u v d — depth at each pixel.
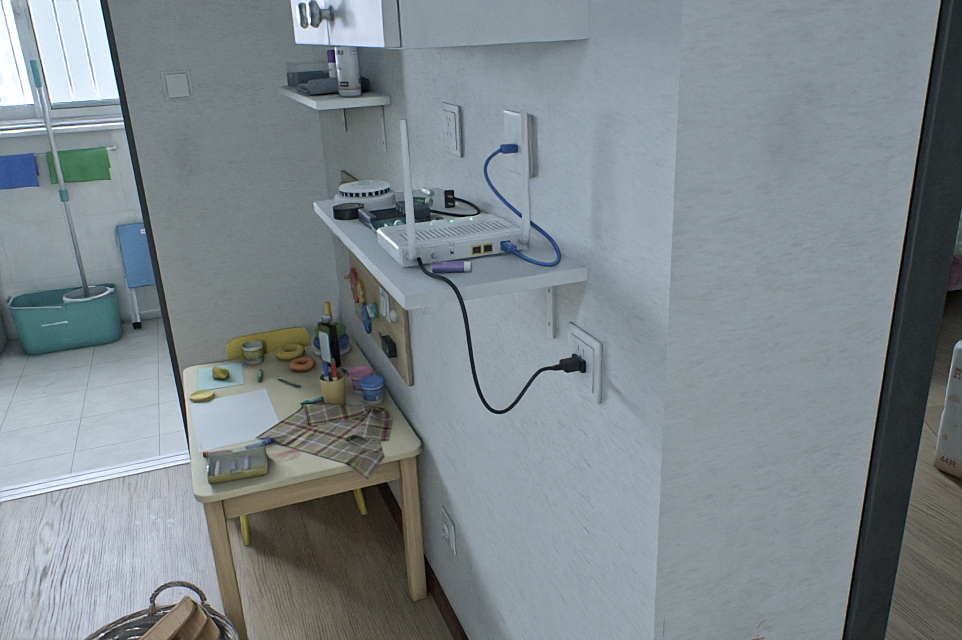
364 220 1.262
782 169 0.838
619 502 1.029
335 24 1.034
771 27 0.778
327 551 2.356
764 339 0.907
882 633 1.158
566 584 1.250
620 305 0.940
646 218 0.855
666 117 0.790
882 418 1.011
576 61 0.941
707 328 0.872
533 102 1.070
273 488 1.884
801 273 0.894
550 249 1.085
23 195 3.949
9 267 4.031
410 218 0.980
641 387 0.926
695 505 0.954
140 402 3.369
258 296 2.729
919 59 0.856
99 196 4.072
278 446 1.978
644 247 0.869
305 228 2.711
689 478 0.936
